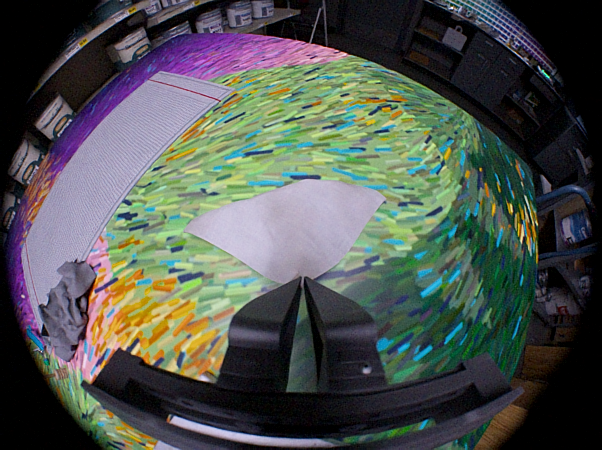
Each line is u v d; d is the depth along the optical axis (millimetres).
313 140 263
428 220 226
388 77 337
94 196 230
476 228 224
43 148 404
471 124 305
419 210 231
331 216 192
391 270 205
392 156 258
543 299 738
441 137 280
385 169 250
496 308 184
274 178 241
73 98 494
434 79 1774
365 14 1681
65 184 241
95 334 162
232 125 273
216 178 241
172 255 206
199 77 331
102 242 207
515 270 201
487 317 181
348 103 295
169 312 184
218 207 227
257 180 240
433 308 190
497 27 1296
